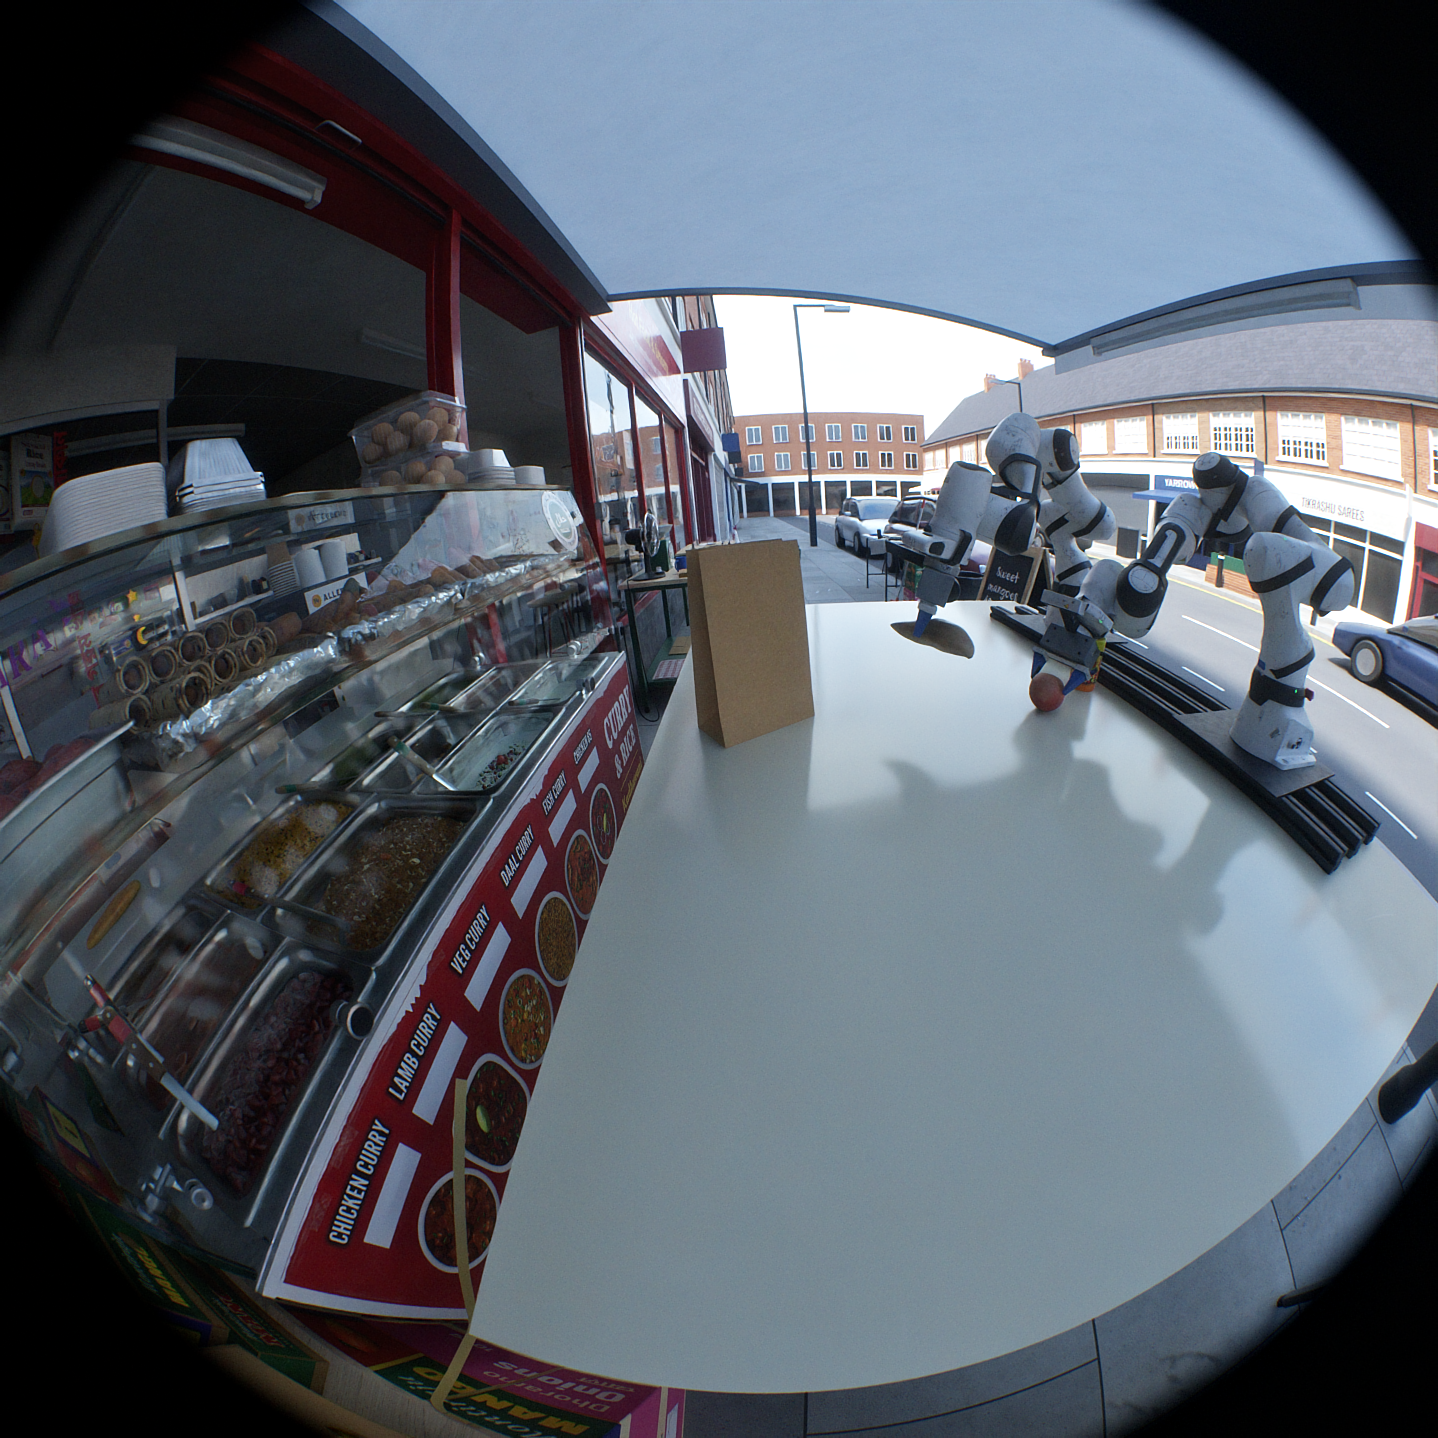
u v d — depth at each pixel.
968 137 0.474
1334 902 0.215
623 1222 0.188
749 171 0.827
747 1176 0.223
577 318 1.847
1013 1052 0.274
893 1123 0.247
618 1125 0.263
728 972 0.402
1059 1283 0.085
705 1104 0.281
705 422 8.436
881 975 0.377
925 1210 0.176
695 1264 0.160
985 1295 0.100
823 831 0.580
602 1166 0.230
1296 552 0.329
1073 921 0.378
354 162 0.302
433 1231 0.219
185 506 0.189
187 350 0.692
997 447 0.755
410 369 2.301
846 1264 0.150
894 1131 0.240
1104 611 0.727
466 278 1.158
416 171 0.470
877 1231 0.170
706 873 0.531
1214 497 0.546
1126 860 0.430
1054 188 0.548
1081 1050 0.253
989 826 0.542
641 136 0.629
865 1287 0.131
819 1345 0.094
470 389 3.157
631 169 0.793
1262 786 0.404
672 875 0.531
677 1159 0.238
